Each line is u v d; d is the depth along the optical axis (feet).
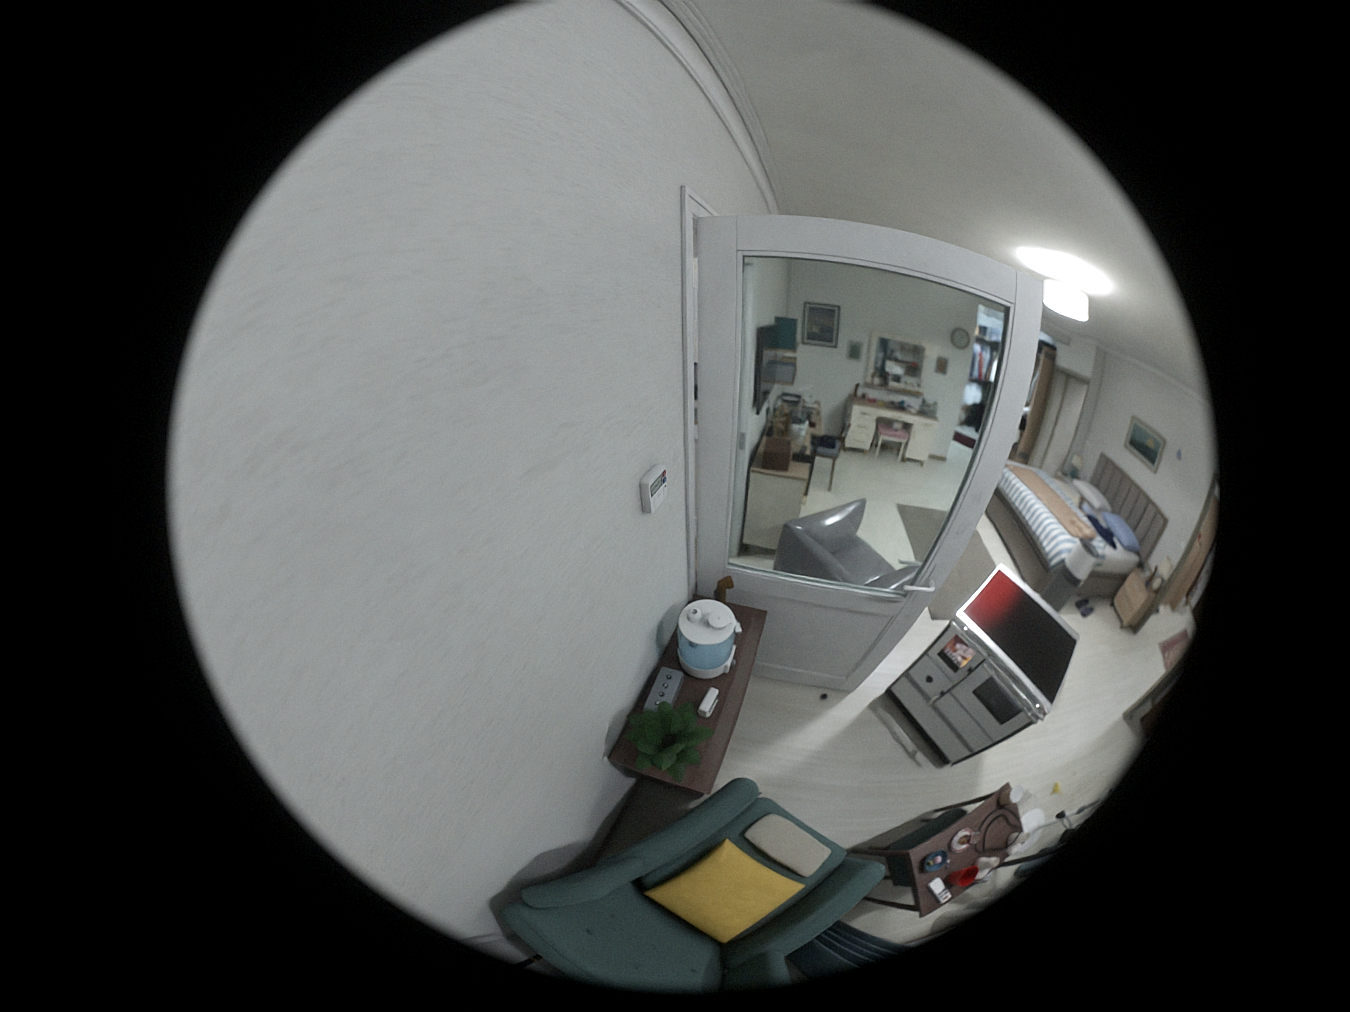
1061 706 2.428
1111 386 4.809
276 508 0.293
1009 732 1.875
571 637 1.681
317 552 0.418
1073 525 4.863
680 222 1.947
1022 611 2.852
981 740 2.296
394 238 0.417
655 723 2.104
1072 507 5.643
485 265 0.759
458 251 0.639
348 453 0.506
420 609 0.762
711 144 2.001
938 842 1.009
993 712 2.305
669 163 1.518
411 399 0.675
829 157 2.856
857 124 1.721
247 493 0.200
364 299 0.425
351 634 0.491
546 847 1.220
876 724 4.088
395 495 0.672
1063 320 5.840
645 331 1.907
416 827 0.367
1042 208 1.245
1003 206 1.984
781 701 4.840
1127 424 4.025
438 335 0.700
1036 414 10.634
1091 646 3.119
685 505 3.377
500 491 1.096
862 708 4.446
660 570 2.982
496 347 0.932
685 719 2.246
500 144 0.515
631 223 1.421
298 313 0.248
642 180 1.345
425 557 0.790
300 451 0.359
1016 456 12.253
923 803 2.368
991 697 2.427
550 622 1.482
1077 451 7.712
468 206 0.579
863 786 3.077
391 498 0.660
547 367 1.205
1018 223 2.170
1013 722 1.880
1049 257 2.486
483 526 1.032
